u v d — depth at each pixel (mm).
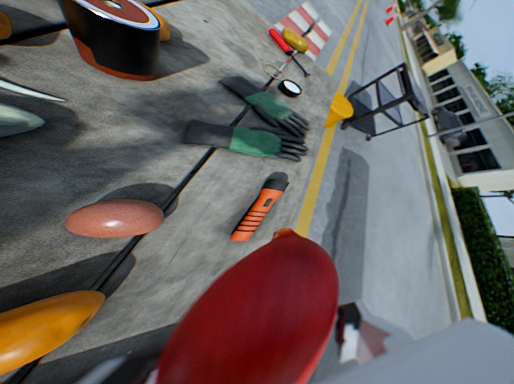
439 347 56
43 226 174
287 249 84
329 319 70
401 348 55
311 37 1757
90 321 177
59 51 215
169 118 278
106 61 220
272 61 506
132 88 256
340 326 79
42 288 164
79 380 164
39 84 197
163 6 323
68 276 176
